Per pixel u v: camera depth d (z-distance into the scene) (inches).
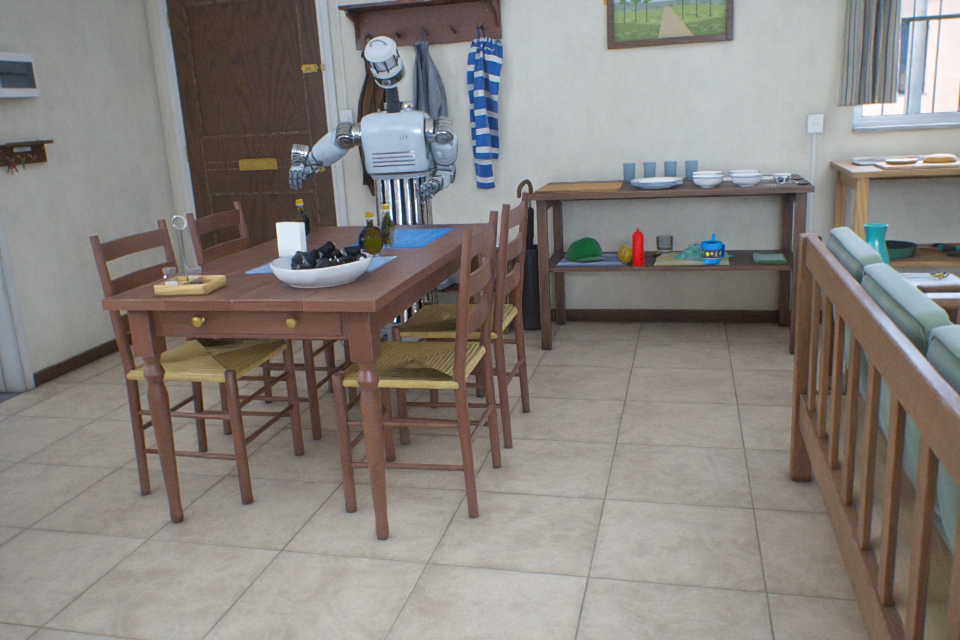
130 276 109.76
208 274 105.92
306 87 188.38
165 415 99.58
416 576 88.38
